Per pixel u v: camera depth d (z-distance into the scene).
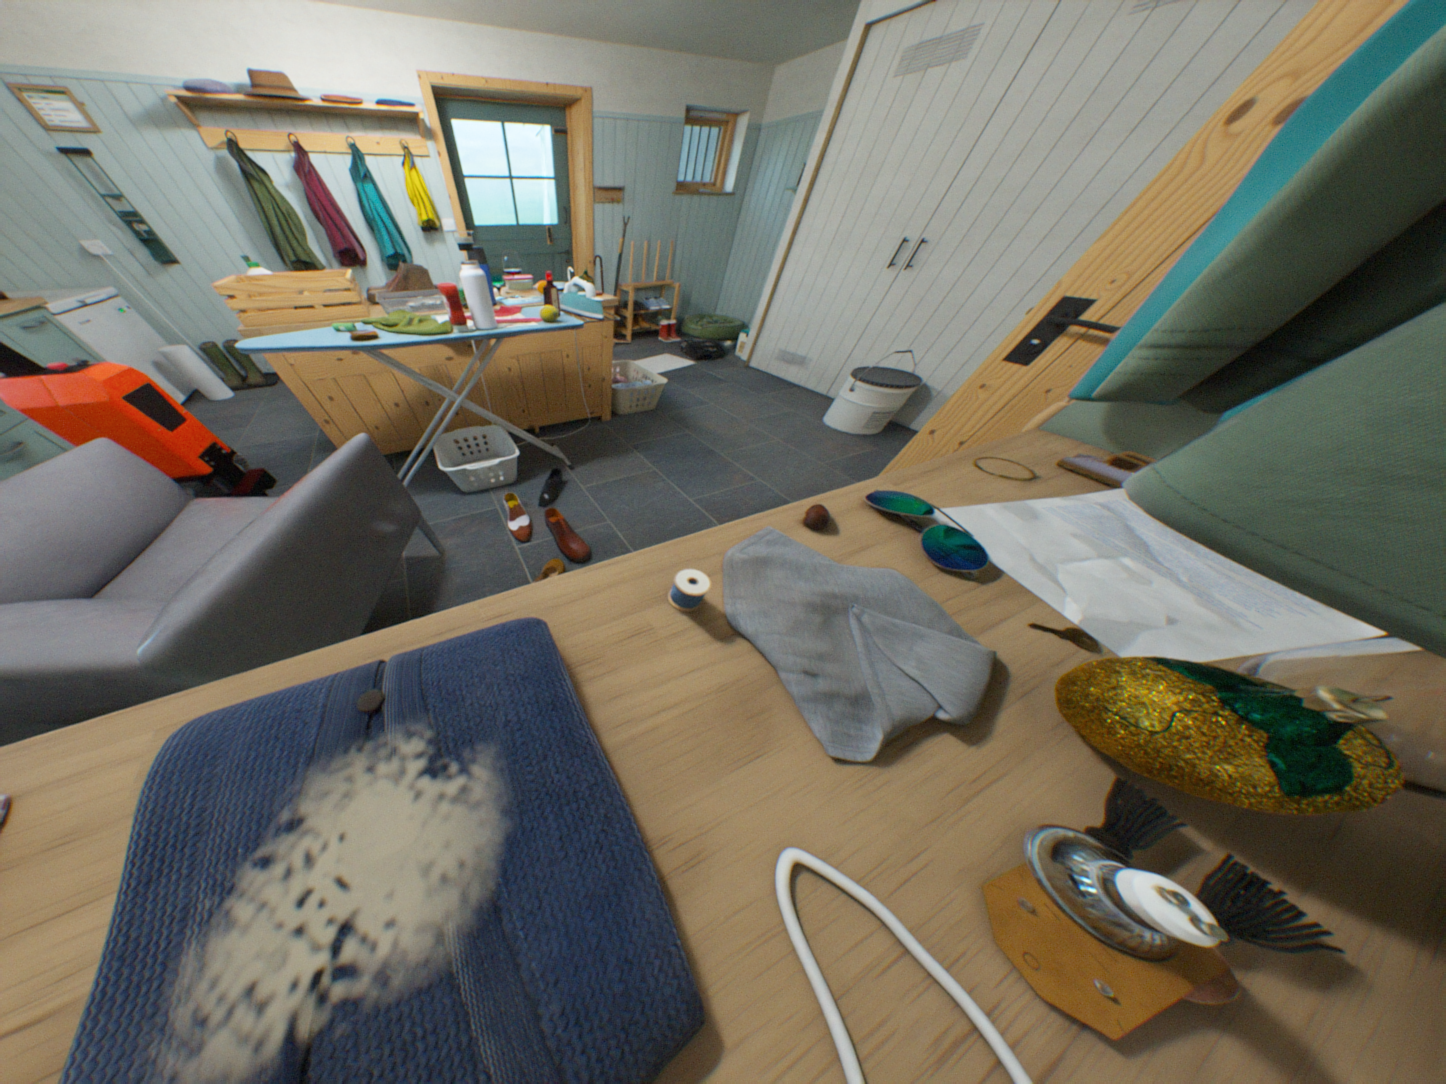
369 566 0.915
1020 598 0.331
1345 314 0.123
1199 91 1.133
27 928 0.181
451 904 0.169
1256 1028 0.156
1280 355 0.135
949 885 0.190
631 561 0.370
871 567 0.361
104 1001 0.149
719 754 0.237
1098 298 0.791
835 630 0.298
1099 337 0.808
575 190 3.046
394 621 1.191
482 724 0.220
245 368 2.852
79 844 0.206
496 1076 0.139
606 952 0.159
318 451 2.063
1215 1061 0.150
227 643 0.557
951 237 1.742
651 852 0.201
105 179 2.067
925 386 2.057
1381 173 0.105
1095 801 0.217
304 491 0.746
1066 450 0.535
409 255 2.733
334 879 0.172
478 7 1.966
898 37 1.655
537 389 1.978
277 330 1.350
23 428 1.552
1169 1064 0.150
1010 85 1.441
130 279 2.387
